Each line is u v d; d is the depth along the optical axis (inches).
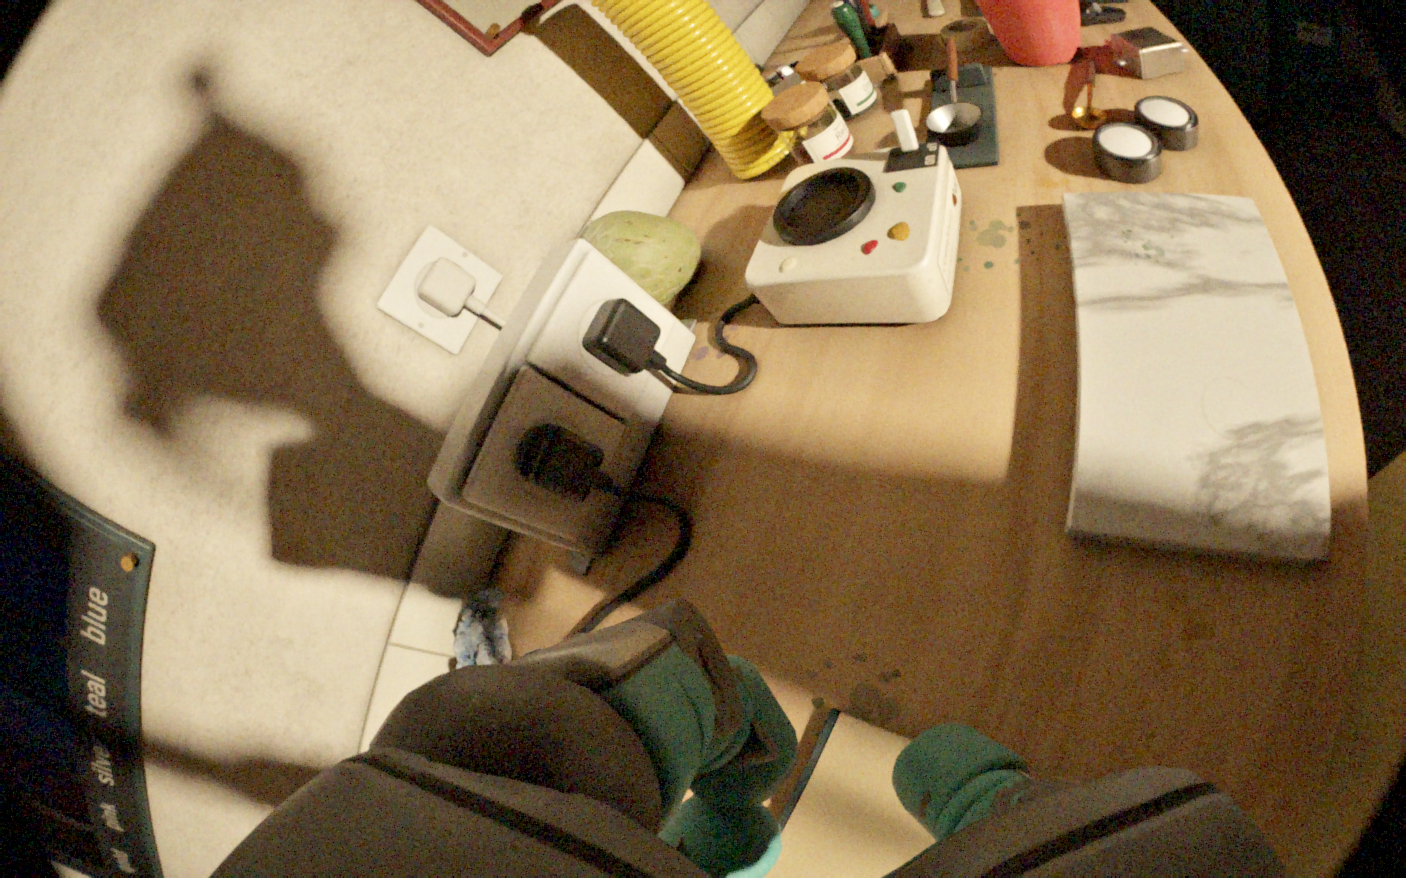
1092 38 8.63
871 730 6.39
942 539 7.36
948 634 6.56
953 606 6.73
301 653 10.53
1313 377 2.94
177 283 7.01
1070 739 4.47
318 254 10.26
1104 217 6.68
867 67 14.26
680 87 13.60
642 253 13.35
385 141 10.88
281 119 8.11
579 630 11.73
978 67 10.30
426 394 13.60
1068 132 8.46
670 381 13.38
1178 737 3.28
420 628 13.57
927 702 6.22
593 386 11.12
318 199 9.83
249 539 9.45
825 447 9.72
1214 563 4.00
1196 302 4.95
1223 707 2.94
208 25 4.69
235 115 6.90
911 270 7.93
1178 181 5.97
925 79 13.12
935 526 7.55
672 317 12.71
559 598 12.79
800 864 5.67
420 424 13.55
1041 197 8.48
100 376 5.36
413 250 12.22
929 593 7.09
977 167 10.09
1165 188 6.21
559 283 10.43
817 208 10.22
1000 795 2.20
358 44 8.98
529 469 9.44
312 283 10.30
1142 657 4.31
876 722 6.55
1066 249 7.69
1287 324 3.45
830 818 5.91
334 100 9.17
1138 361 5.55
